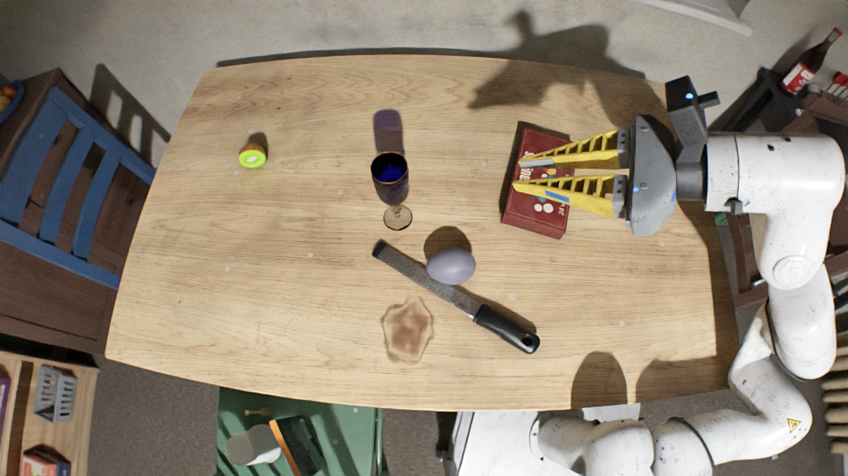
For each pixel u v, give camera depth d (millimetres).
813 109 698
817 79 754
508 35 890
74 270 671
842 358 1022
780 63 756
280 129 722
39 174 839
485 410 513
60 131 907
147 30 808
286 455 596
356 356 546
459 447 955
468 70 783
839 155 180
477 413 681
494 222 633
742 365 447
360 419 779
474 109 735
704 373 517
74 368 1054
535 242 618
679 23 749
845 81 587
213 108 758
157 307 571
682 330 549
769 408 370
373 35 912
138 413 1147
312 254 612
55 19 679
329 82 774
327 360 543
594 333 554
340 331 561
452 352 548
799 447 1020
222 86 787
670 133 299
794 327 298
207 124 738
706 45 788
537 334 556
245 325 562
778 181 215
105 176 792
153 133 1278
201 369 531
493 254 610
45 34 715
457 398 520
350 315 571
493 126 717
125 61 901
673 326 553
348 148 697
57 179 633
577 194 336
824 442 1007
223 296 582
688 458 366
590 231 625
